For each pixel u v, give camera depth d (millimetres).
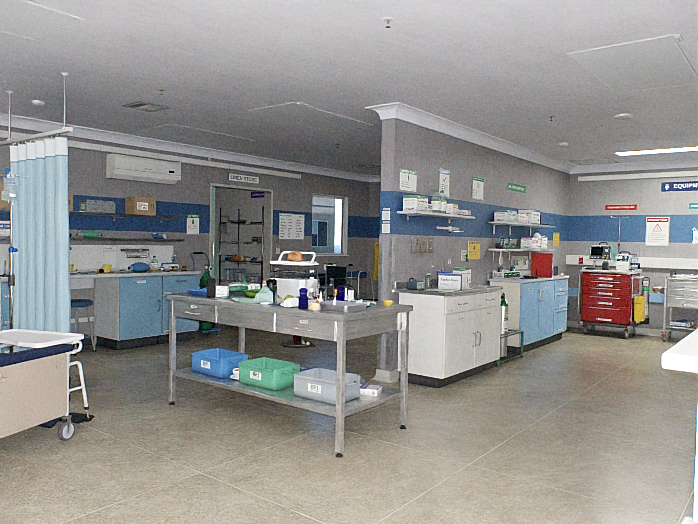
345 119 6089
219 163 8514
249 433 4000
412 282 5532
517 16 3265
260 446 3753
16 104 5723
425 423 4297
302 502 2964
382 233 5587
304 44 3802
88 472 3287
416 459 3581
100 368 5875
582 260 9351
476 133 6664
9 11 3318
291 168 9736
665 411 4735
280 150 8343
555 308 7870
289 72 4445
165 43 3836
